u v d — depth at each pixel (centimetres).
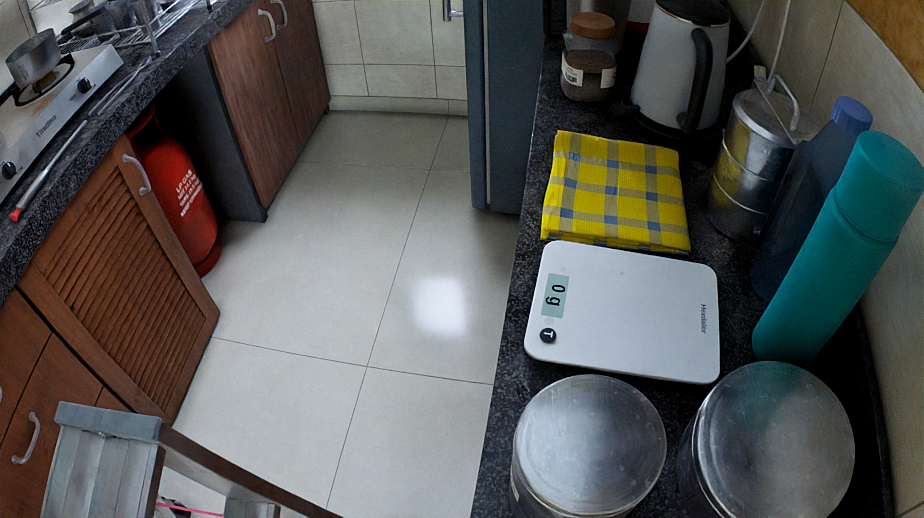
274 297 168.9
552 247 66.8
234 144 163.2
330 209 193.8
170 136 152.6
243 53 154.7
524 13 128.6
